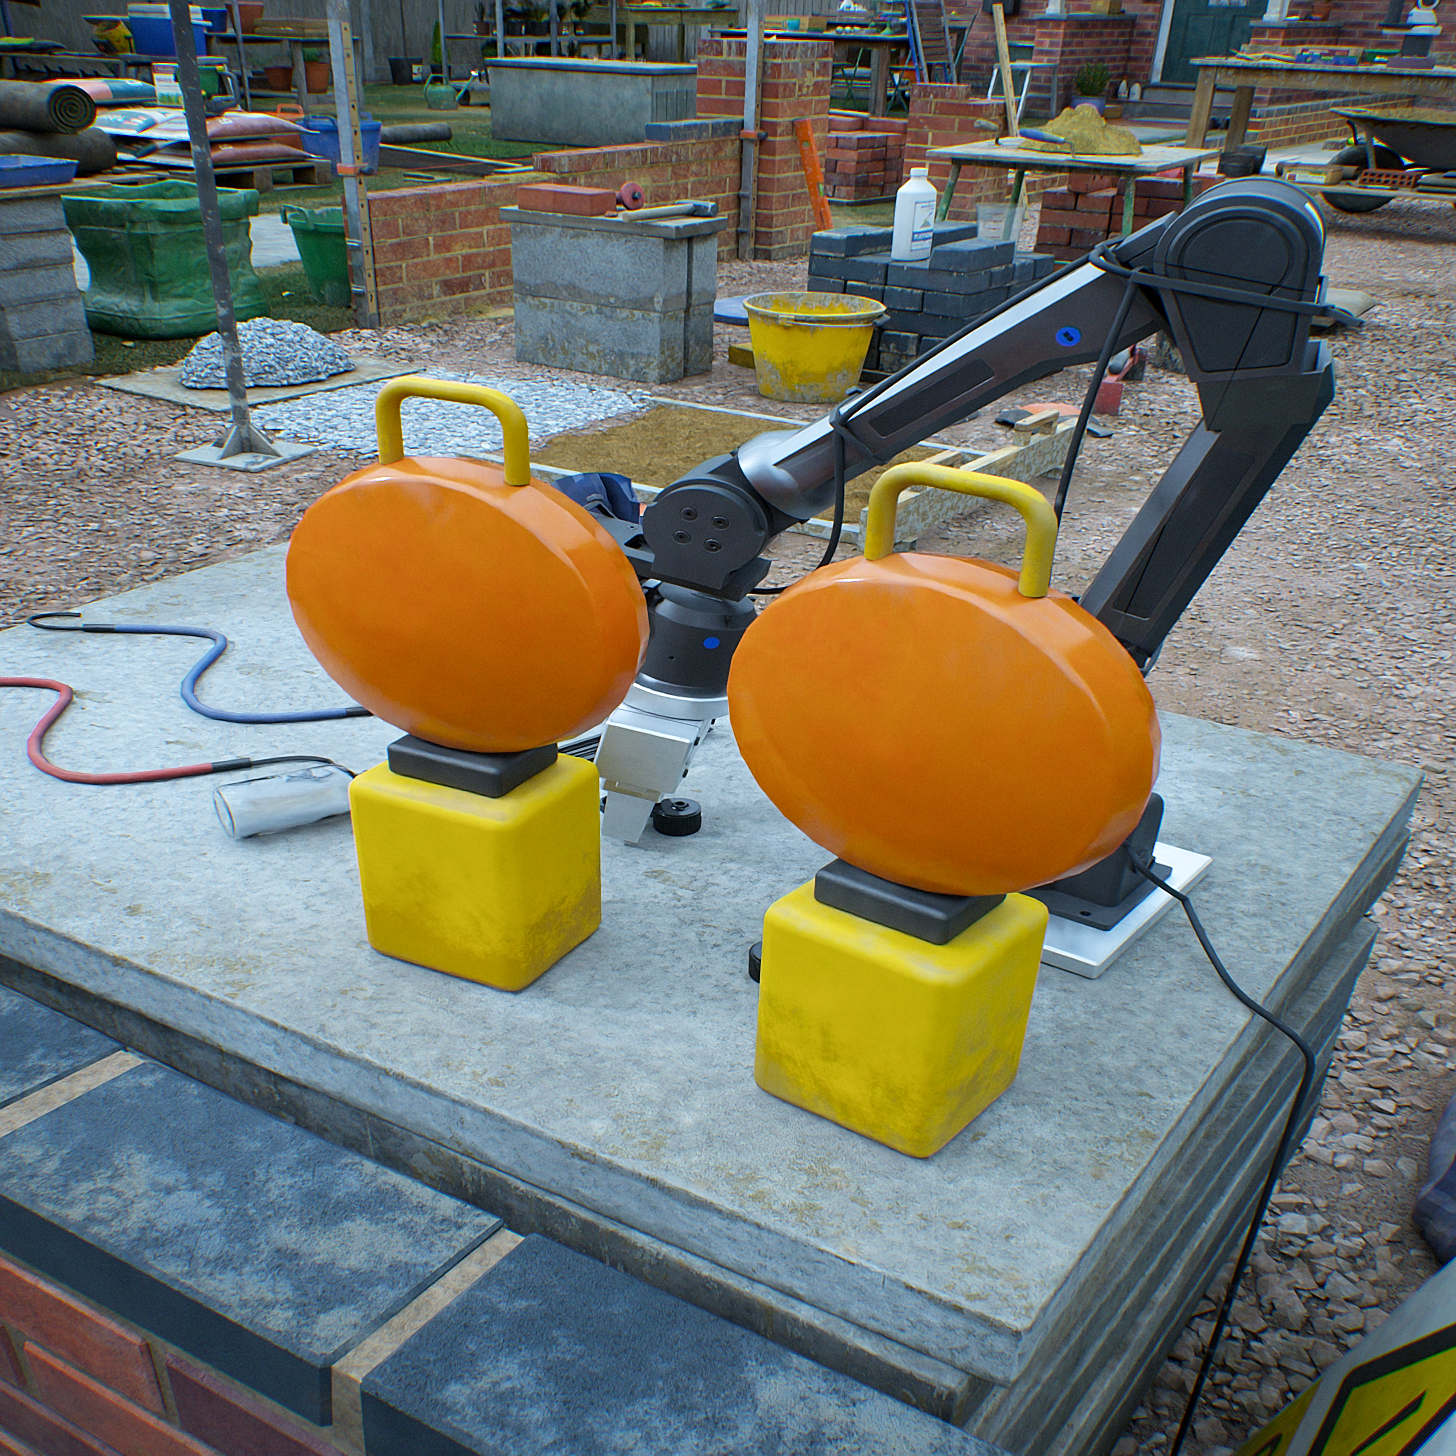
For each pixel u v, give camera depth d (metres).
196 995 0.786
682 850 0.917
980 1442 0.579
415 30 15.099
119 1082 0.754
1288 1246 1.305
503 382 3.969
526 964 0.772
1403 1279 1.277
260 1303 0.631
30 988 0.903
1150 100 13.188
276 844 0.911
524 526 0.647
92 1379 0.757
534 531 0.646
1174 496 0.720
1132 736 0.549
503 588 0.657
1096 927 0.829
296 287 5.095
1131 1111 0.713
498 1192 0.735
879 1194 0.660
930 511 2.905
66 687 1.087
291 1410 0.650
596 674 0.672
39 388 3.838
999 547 2.922
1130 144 4.332
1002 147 4.448
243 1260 0.651
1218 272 0.643
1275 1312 1.238
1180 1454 1.115
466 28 15.592
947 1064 0.643
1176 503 0.720
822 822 0.630
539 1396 0.593
